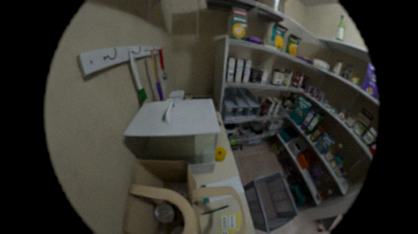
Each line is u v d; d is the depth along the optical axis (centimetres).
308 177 64.6
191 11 59.2
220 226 22.5
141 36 27.7
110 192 11.1
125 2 11.2
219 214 27.0
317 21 41.9
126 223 8.1
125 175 19.0
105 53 12.2
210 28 72.5
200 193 16.7
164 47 57.5
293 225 43.4
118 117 21.0
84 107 9.4
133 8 16.0
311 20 48.8
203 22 67.9
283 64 101.9
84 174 6.3
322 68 50.1
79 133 7.7
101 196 8.0
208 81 107.7
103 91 14.9
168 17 52.5
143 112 27.9
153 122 24.4
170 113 28.2
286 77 79.5
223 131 68.5
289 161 115.5
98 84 13.0
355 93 26.7
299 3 43.9
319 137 65.2
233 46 86.1
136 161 21.8
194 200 26.6
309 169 72.2
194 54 87.0
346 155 32.8
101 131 14.0
